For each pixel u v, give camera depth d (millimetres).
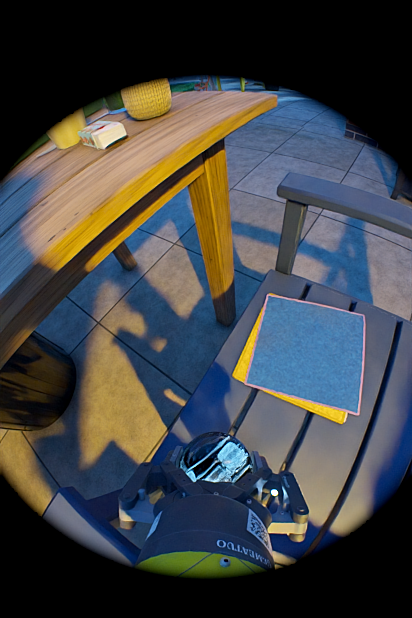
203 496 119
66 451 793
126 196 208
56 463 775
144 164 216
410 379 346
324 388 361
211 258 600
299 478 312
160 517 114
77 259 274
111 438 797
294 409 360
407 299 870
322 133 1689
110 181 210
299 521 129
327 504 287
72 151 290
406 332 385
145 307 1054
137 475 175
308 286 495
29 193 243
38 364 720
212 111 275
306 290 509
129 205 216
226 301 769
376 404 352
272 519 136
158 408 826
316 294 453
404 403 331
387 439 312
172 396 839
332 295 446
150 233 1307
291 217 369
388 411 331
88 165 249
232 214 1277
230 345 429
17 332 250
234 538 89
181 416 382
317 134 1683
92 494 710
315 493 298
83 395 893
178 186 350
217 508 109
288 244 422
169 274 1129
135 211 310
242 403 377
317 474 310
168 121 277
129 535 634
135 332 997
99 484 724
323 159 1459
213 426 367
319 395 357
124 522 138
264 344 413
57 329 1078
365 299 902
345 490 298
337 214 1164
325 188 308
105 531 157
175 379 868
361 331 395
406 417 320
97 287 1166
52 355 814
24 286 170
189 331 958
